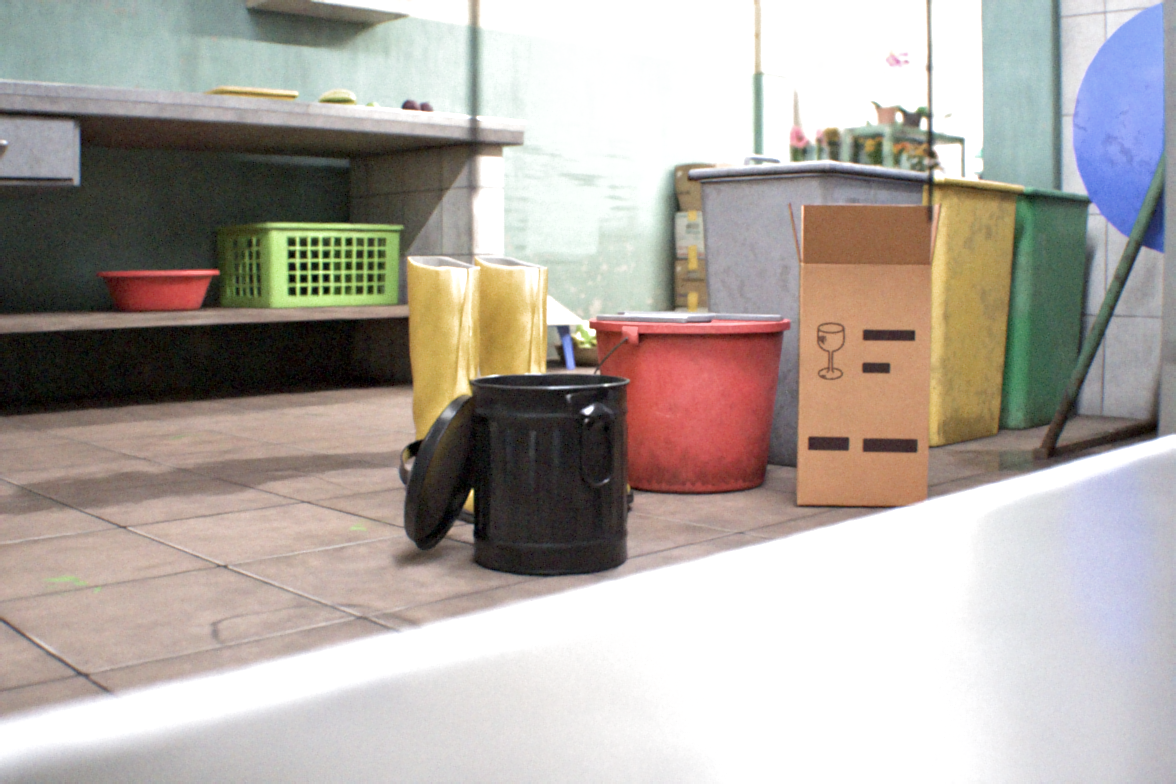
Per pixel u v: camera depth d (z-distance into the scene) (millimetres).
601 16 4911
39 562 1468
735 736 310
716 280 2301
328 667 364
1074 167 2982
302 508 1844
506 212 4642
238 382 3916
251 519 1757
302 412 3107
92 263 3547
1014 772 280
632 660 373
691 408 1931
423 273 1810
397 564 1493
